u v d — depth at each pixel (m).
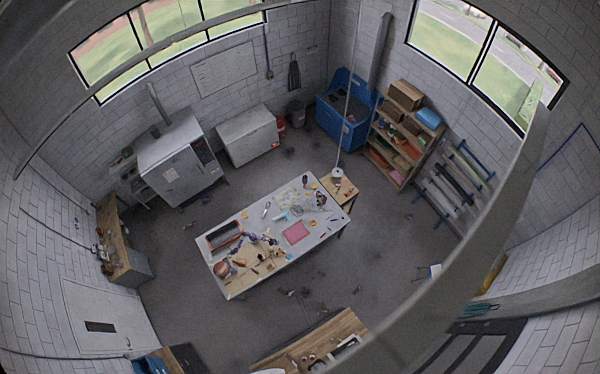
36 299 0.890
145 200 4.206
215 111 4.203
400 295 3.596
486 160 2.776
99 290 2.338
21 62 0.749
